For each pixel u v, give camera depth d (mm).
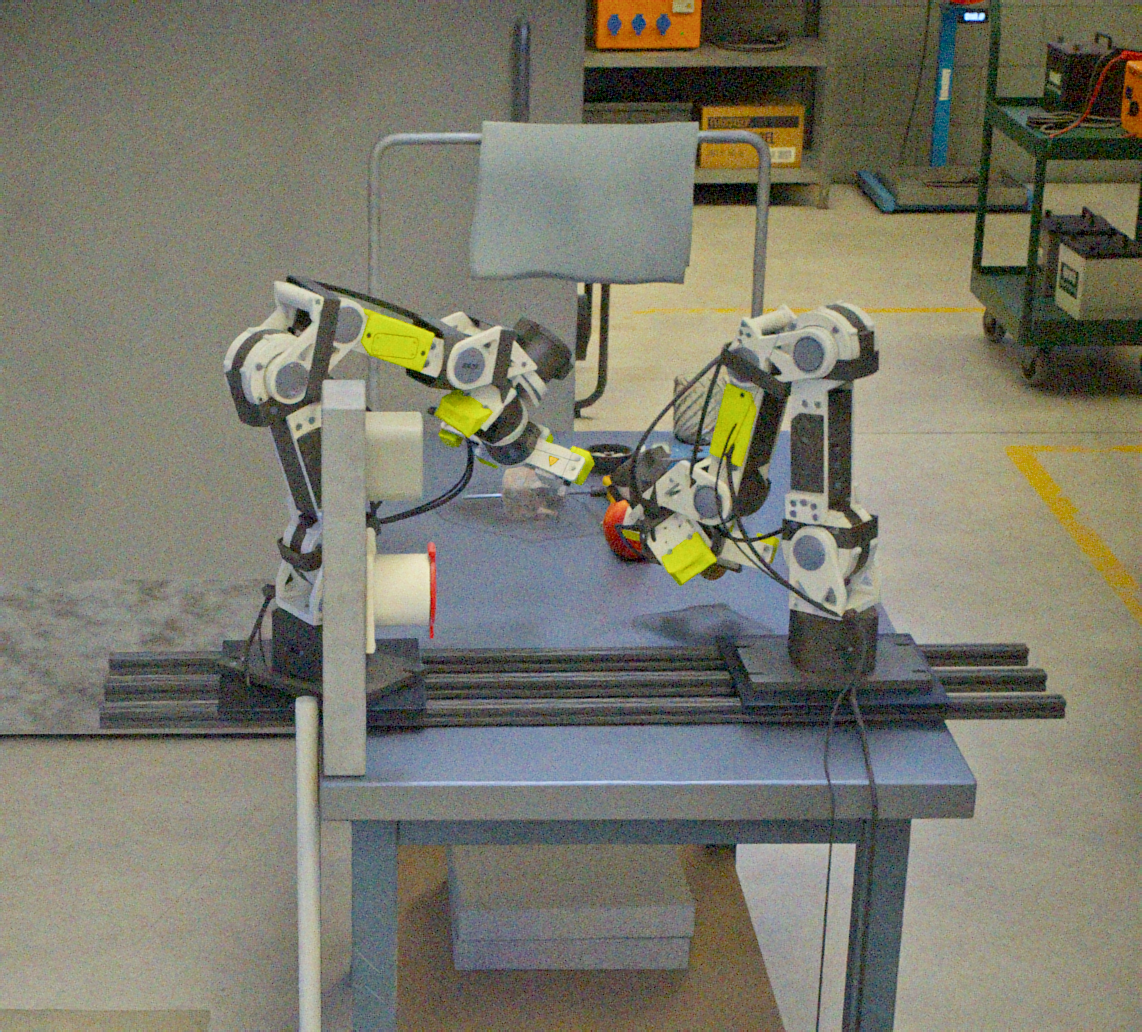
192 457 4702
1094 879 4329
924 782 2621
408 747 2715
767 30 9464
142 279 4580
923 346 7500
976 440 6639
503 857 3679
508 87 4441
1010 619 5454
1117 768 4744
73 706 4888
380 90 4448
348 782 2636
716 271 8385
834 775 2636
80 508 4742
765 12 9440
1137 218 7442
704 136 3543
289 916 4243
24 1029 3882
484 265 3586
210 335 4616
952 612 5496
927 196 9134
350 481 2529
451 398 2779
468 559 3254
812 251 8638
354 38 4416
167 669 2903
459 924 3543
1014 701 2754
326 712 2621
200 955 4123
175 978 4054
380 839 2700
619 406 6958
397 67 4432
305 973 2777
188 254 4562
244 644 2914
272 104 4460
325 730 2628
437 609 3091
